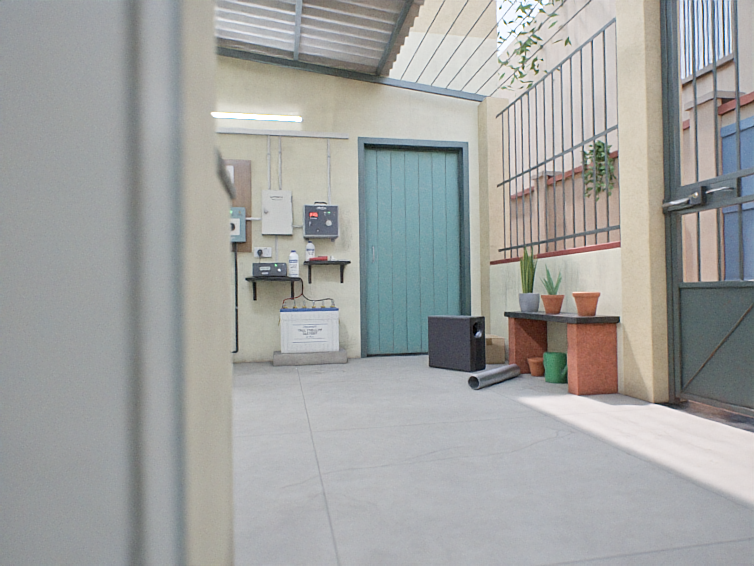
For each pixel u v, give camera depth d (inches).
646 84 104.98
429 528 50.53
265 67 178.83
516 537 48.43
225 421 36.98
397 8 142.89
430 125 190.41
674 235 102.57
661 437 80.22
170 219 13.55
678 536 48.17
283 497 58.75
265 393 120.38
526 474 64.96
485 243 187.98
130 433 10.81
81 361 8.21
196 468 17.60
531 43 334.82
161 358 12.36
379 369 155.30
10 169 6.12
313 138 181.72
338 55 174.05
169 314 13.30
